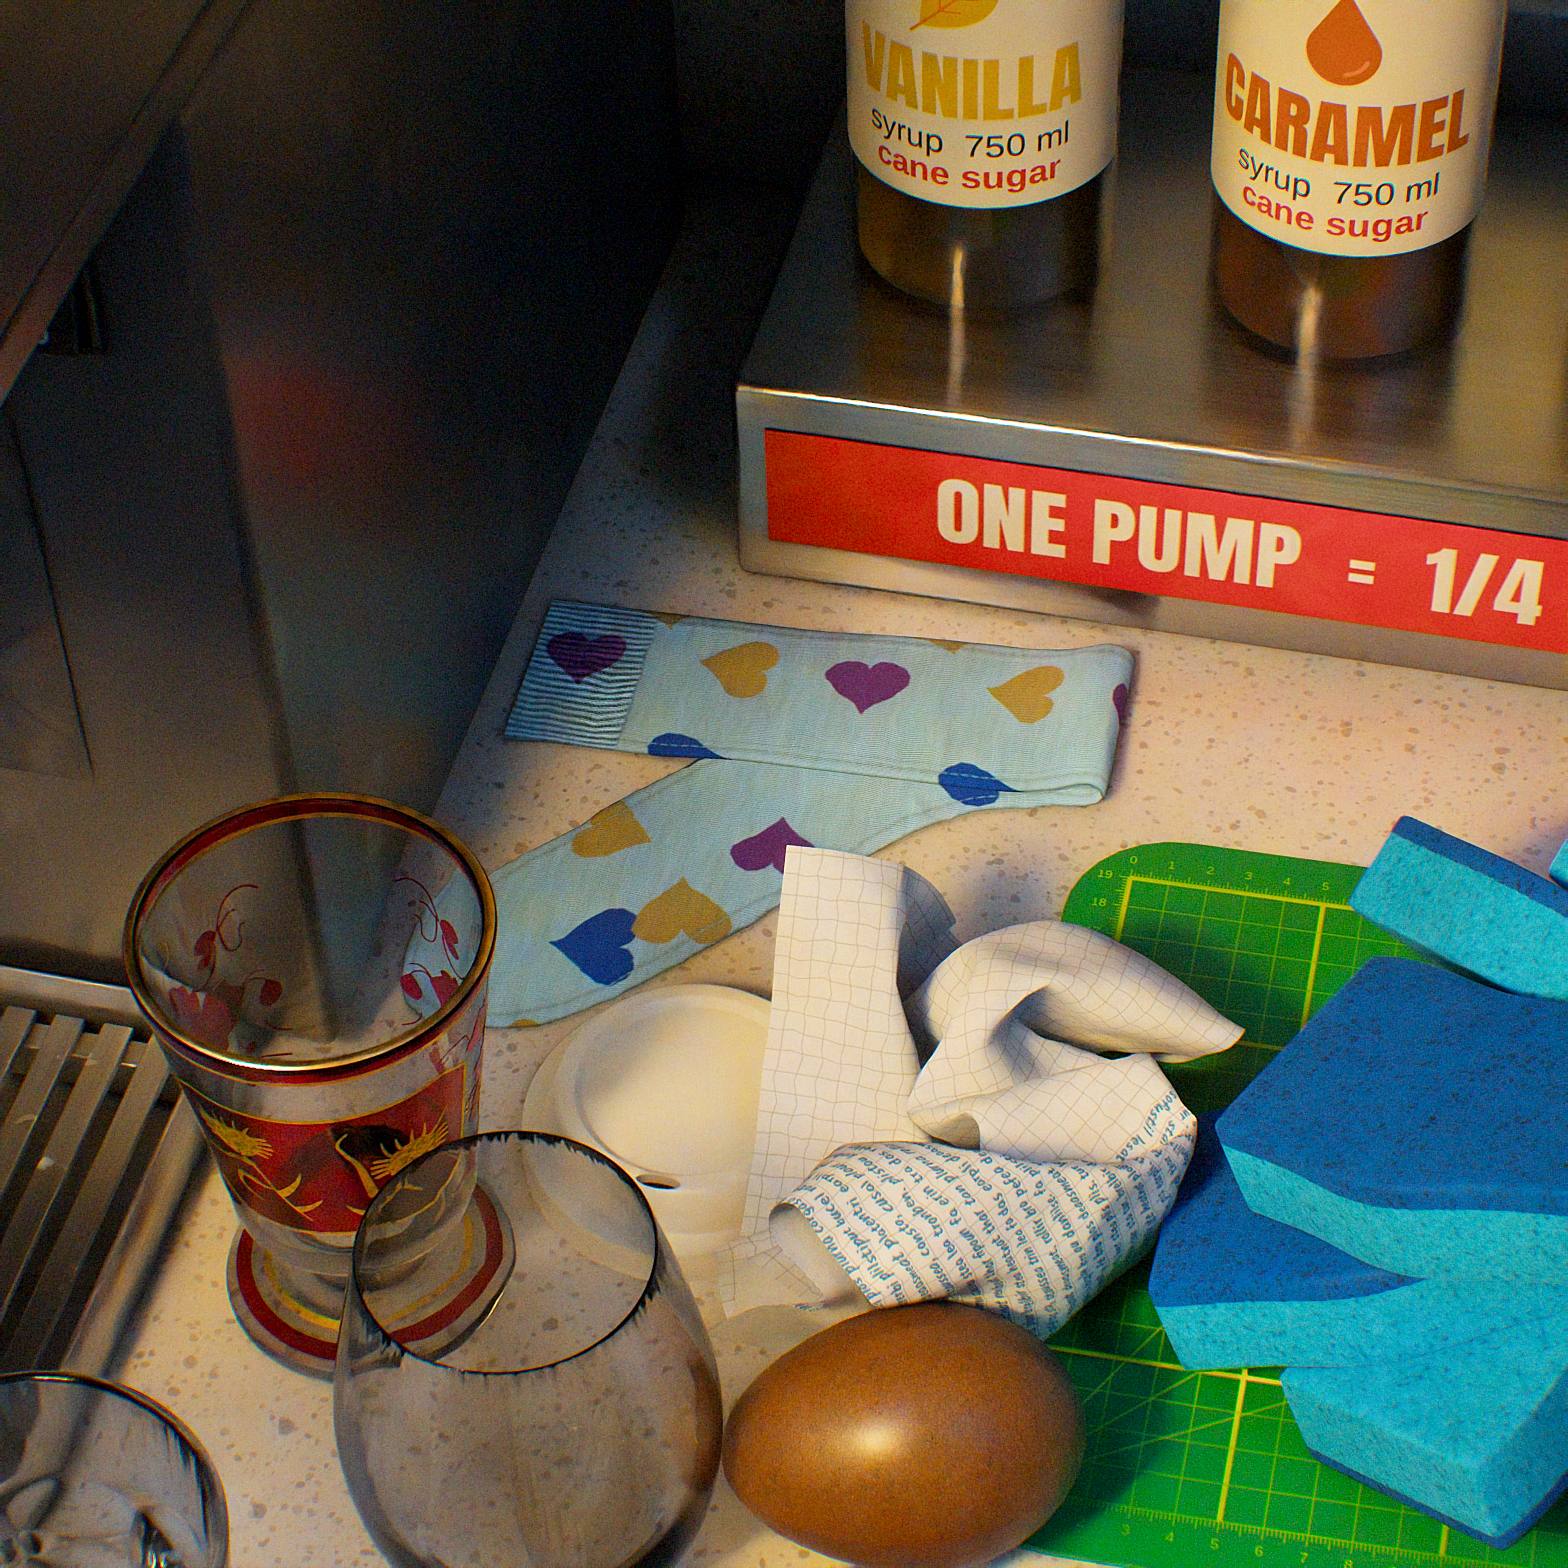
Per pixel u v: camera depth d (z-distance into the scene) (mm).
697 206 1171
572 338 1031
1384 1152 787
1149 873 964
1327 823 977
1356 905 890
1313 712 1006
